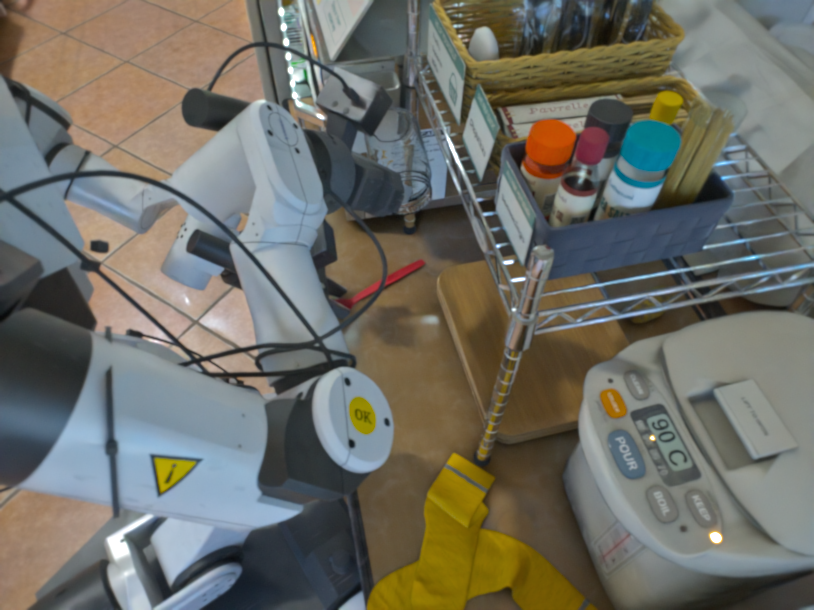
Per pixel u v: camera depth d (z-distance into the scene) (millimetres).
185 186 528
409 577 728
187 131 2416
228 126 503
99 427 299
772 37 1103
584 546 754
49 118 736
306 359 460
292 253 489
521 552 741
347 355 477
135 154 2326
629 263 574
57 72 2669
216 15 2991
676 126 596
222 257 756
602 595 719
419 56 804
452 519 772
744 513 465
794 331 557
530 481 805
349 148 637
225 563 1111
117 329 1819
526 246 552
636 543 605
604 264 566
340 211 1120
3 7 3017
